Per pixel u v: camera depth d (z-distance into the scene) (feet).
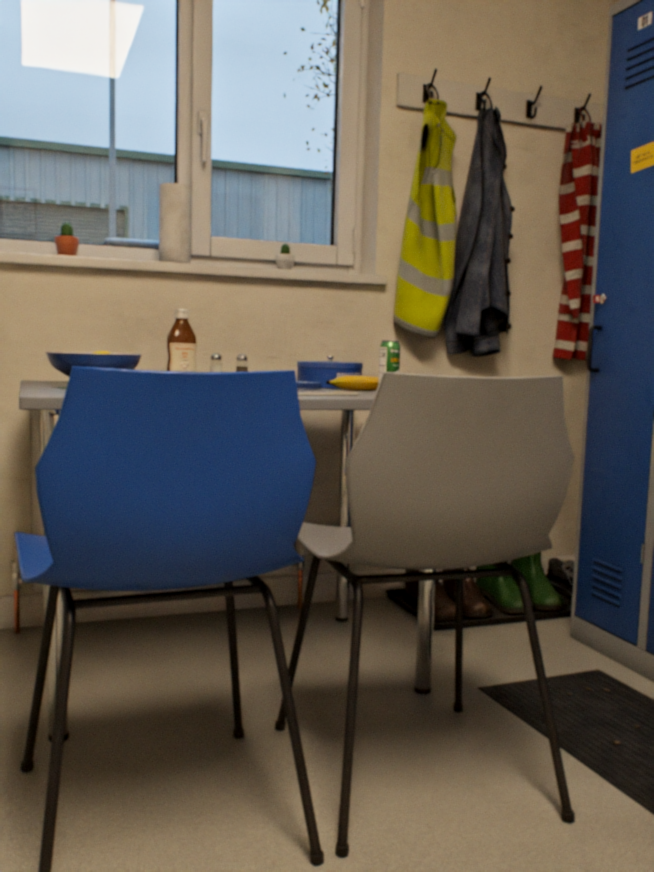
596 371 7.625
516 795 5.158
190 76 8.297
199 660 7.219
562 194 9.222
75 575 4.014
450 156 8.581
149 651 7.396
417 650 6.637
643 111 7.051
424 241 8.686
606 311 7.528
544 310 9.601
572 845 4.649
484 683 6.895
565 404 9.851
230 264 8.652
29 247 7.961
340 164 8.869
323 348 8.716
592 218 9.325
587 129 9.133
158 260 8.394
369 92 8.903
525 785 5.281
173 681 6.753
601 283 7.589
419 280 8.645
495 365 9.459
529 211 9.383
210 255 8.517
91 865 4.348
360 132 8.978
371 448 4.402
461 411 4.411
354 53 8.780
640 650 7.166
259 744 5.724
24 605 7.914
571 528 10.088
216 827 4.723
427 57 8.747
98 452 3.827
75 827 4.684
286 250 8.501
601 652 7.654
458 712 6.325
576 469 10.014
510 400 4.480
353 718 4.605
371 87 8.850
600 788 5.271
